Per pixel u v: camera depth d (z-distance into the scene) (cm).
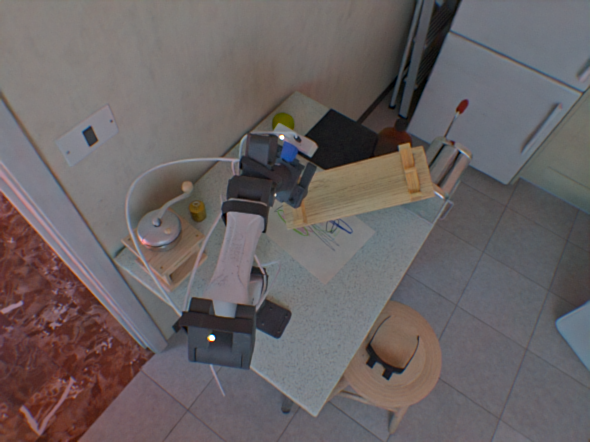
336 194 95.4
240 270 60.5
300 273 102.8
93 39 66.0
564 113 172.8
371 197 93.2
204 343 58.5
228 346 59.8
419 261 192.6
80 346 160.8
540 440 155.7
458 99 197.6
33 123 65.0
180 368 159.6
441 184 106.5
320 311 98.0
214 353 59.7
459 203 212.2
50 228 80.1
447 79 193.8
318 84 155.0
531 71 169.3
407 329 128.4
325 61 149.0
